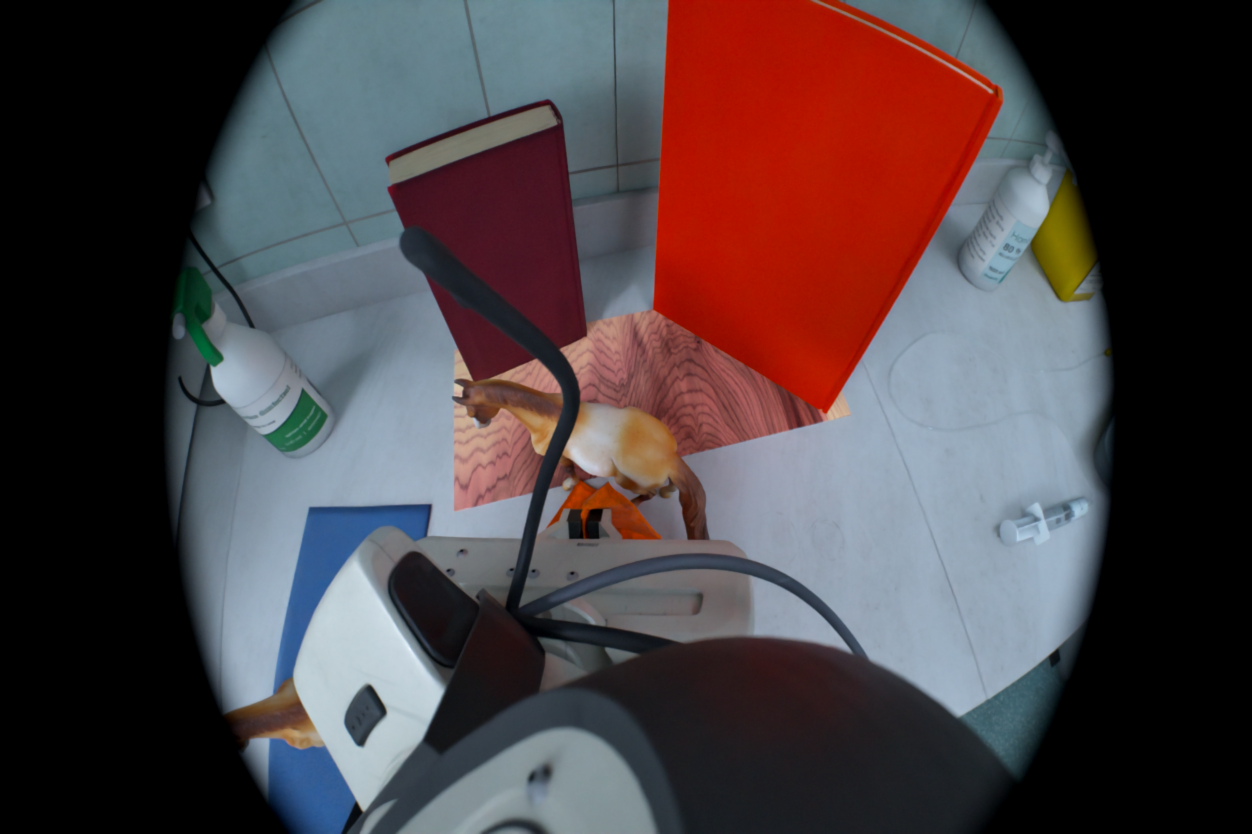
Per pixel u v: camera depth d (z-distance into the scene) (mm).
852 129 284
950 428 486
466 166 319
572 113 448
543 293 446
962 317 556
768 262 401
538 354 102
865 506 447
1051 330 555
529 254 404
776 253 389
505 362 493
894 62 242
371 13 328
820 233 351
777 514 443
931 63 229
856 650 176
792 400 495
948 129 247
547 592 182
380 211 472
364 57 353
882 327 544
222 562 406
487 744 53
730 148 348
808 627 399
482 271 394
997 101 218
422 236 71
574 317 493
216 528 421
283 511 433
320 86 357
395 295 548
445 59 377
